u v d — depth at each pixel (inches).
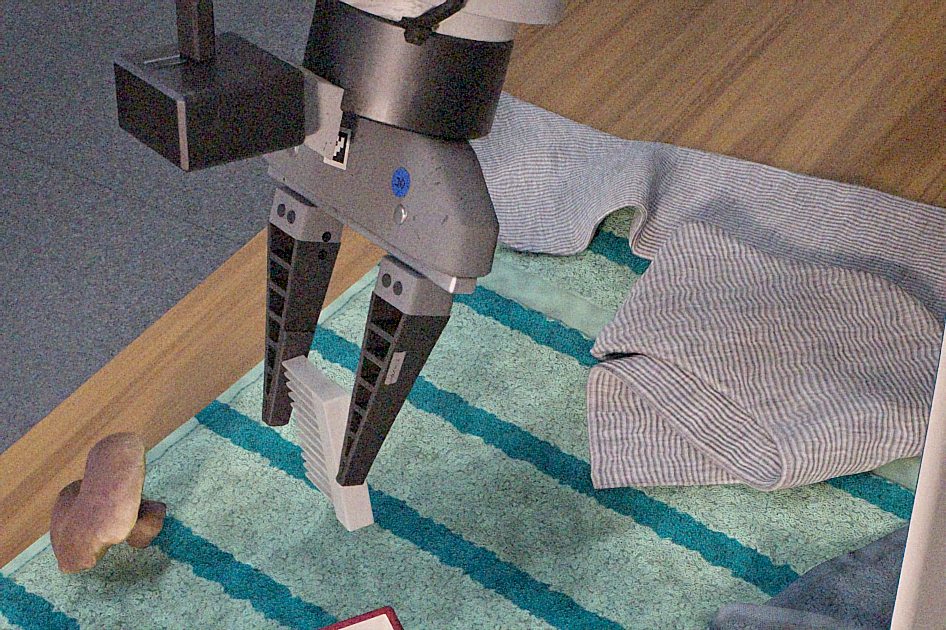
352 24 21.98
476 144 34.24
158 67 21.31
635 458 28.52
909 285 30.86
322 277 25.19
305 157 24.12
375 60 21.98
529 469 28.68
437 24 21.75
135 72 21.31
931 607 7.00
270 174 25.29
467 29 21.90
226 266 32.63
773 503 27.89
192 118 20.81
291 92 21.39
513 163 33.40
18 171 95.17
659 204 32.46
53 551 27.85
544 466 28.71
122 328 86.61
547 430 29.22
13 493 29.31
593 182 32.49
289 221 24.71
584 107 35.01
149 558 28.00
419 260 22.59
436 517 28.16
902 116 34.18
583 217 31.95
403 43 21.84
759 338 29.45
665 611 26.66
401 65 21.95
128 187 93.67
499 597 27.04
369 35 21.90
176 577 27.71
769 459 28.15
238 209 91.90
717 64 35.63
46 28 103.74
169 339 31.47
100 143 96.29
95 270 89.53
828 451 27.46
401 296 23.03
